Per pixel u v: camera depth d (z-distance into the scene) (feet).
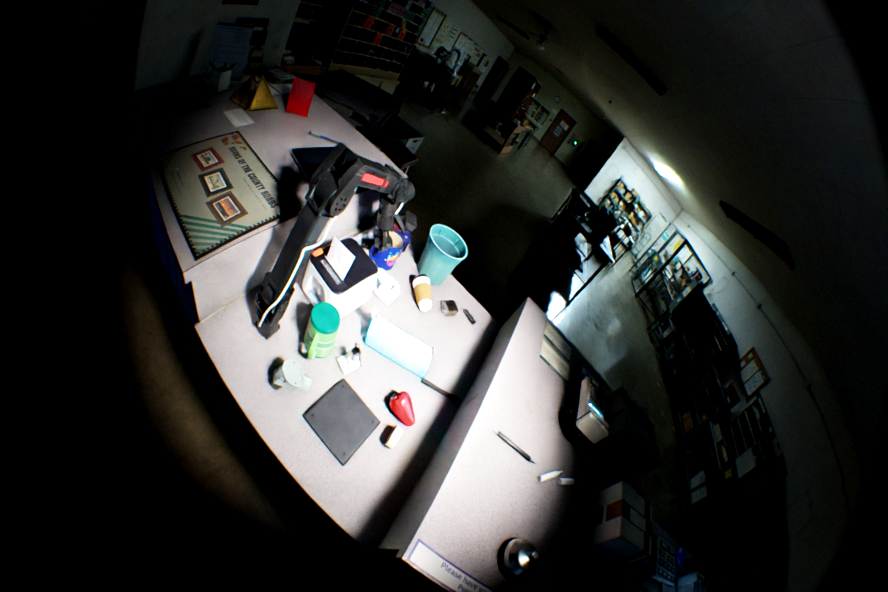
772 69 2.000
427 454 2.355
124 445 1.977
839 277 2.256
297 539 3.234
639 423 2.690
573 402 2.901
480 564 1.426
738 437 8.583
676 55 5.732
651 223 33.552
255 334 2.067
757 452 5.652
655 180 31.217
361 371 2.488
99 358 2.140
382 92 6.100
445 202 12.181
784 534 2.979
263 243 2.078
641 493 2.333
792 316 7.828
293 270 1.926
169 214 1.465
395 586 2.383
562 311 12.394
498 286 10.571
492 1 18.728
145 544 1.413
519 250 13.477
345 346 2.539
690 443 12.330
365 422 2.180
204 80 2.539
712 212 16.116
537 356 3.019
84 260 2.311
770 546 3.380
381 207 2.733
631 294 22.529
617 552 1.784
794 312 7.321
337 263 2.424
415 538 1.367
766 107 3.050
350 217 3.160
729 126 5.725
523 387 2.617
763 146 4.257
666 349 18.726
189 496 2.490
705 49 4.018
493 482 1.859
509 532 1.660
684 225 28.206
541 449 2.275
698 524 5.242
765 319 10.681
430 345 3.118
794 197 3.743
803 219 3.659
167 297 3.134
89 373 1.834
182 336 3.275
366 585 3.318
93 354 2.039
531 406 2.524
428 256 3.475
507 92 21.183
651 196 32.276
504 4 17.307
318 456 1.848
